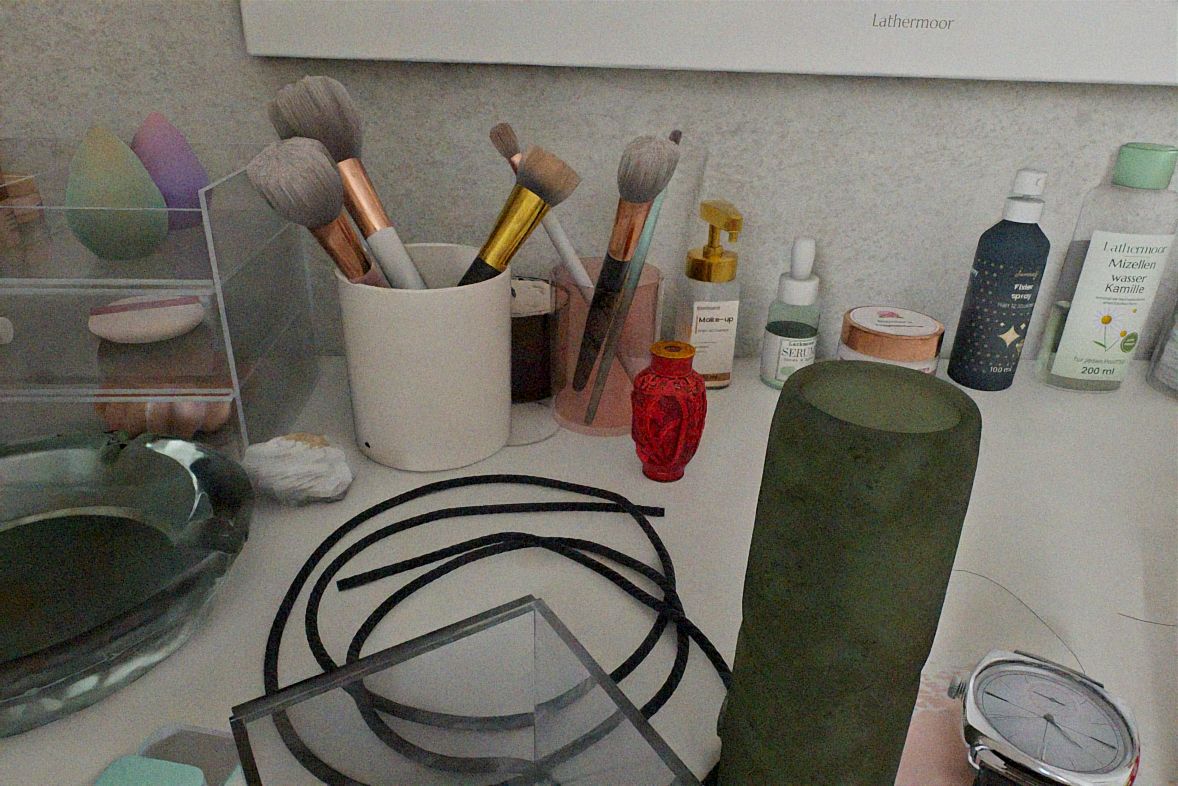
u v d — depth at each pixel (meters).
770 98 0.510
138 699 0.267
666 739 0.259
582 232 0.540
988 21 0.457
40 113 0.487
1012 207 0.484
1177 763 0.257
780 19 0.449
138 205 0.352
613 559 0.342
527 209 0.391
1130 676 0.291
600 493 0.379
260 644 0.292
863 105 0.516
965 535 0.370
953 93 0.516
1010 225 0.487
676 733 0.261
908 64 0.464
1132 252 0.480
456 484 0.390
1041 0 0.454
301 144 0.307
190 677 0.276
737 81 0.505
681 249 0.550
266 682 0.268
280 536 0.352
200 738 0.253
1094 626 0.316
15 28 0.466
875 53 0.460
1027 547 0.363
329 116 0.399
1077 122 0.529
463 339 0.379
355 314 0.376
